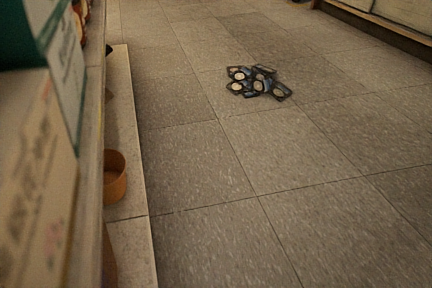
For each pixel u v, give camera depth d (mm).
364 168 773
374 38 1420
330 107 997
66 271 165
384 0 1340
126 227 541
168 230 664
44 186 148
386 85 1083
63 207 174
